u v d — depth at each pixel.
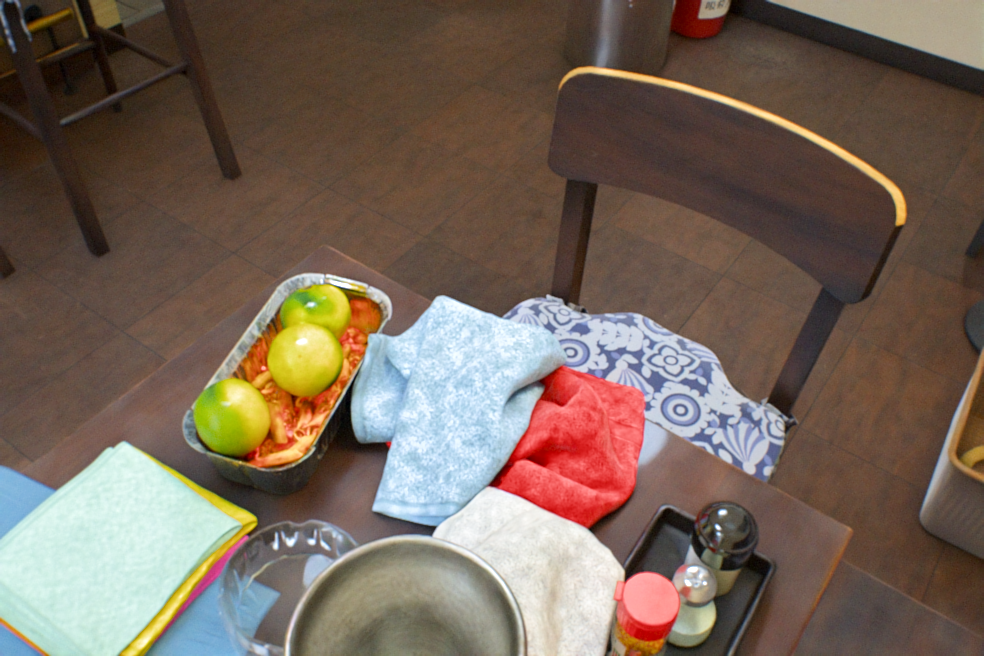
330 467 0.777
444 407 0.756
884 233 0.932
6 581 0.668
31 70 1.713
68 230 2.042
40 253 1.985
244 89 2.474
